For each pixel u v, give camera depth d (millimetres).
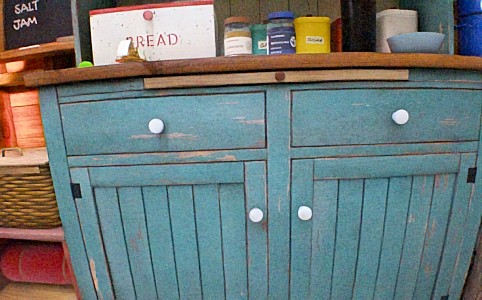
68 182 637
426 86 571
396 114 559
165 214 656
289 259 672
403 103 579
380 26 852
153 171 625
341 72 558
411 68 563
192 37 729
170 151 625
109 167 625
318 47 852
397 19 813
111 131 606
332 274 689
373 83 573
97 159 623
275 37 656
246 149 612
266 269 677
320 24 836
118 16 711
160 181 630
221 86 582
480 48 774
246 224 652
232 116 593
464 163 607
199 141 607
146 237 671
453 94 571
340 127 594
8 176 736
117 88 586
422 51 619
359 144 610
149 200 649
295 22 848
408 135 595
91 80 578
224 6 961
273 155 612
